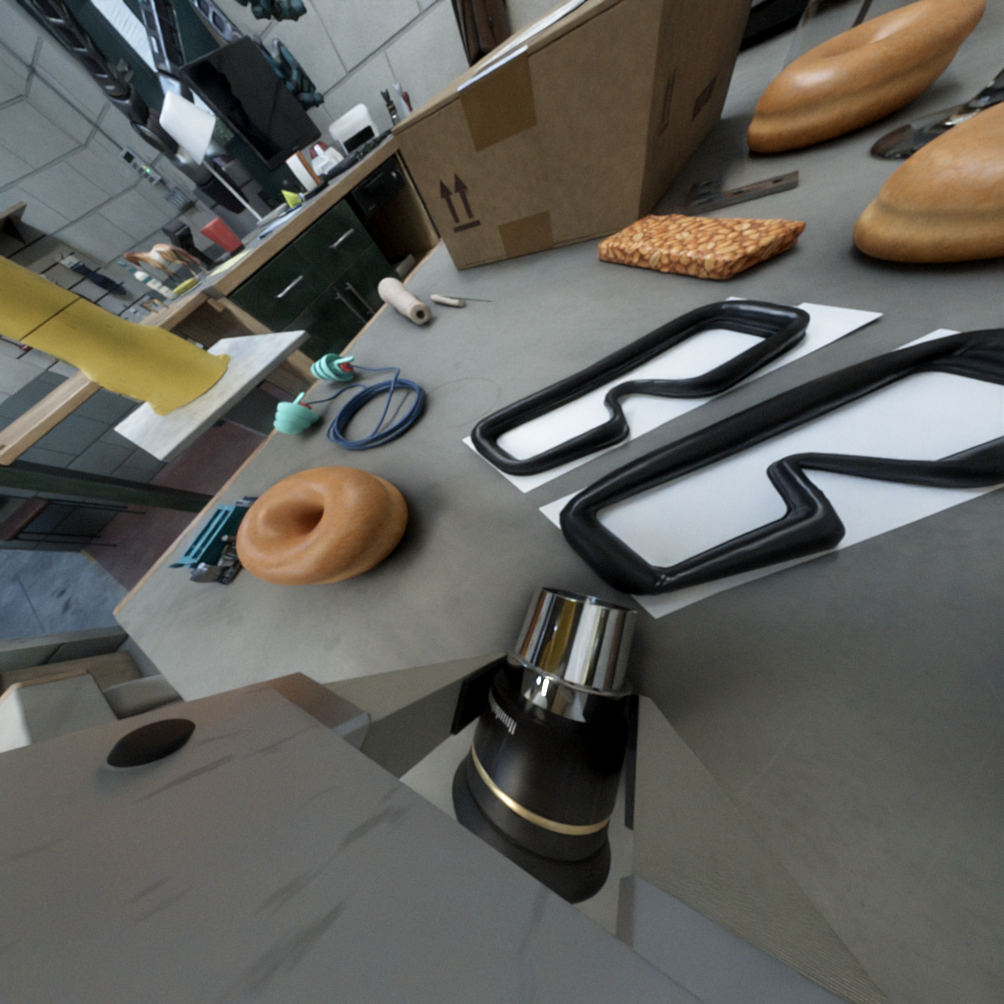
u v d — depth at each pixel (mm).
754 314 128
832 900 61
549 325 195
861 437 99
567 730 64
